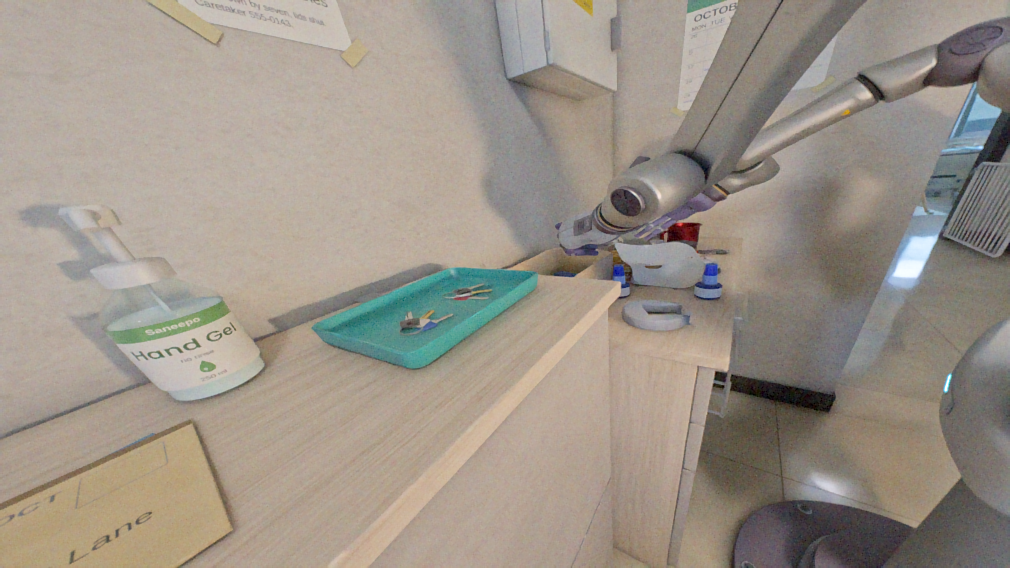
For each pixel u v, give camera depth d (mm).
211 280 285
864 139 757
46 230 213
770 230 940
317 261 355
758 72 238
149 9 234
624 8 874
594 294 325
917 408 1070
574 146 823
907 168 743
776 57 224
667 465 538
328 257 364
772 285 1007
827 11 192
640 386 485
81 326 231
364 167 383
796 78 238
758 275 1014
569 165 816
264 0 284
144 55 235
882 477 867
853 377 1244
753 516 777
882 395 1141
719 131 289
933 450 924
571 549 400
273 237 318
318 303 363
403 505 134
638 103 963
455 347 251
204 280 281
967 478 275
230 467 159
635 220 362
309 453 162
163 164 251
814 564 617
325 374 235
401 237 440
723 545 759
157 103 244
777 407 1144
